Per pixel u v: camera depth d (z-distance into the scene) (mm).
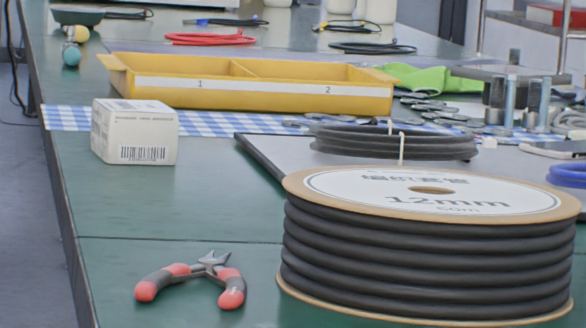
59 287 4591
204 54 2940
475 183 1303
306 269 1205
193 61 2467
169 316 1135
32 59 2743
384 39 3583
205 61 2470
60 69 2572
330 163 1778
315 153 1841
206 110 2214
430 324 1160
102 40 3097
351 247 1174
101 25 3423
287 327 1128
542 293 1192
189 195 1590
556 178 1706
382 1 4005
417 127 2190
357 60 3035
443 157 1800
